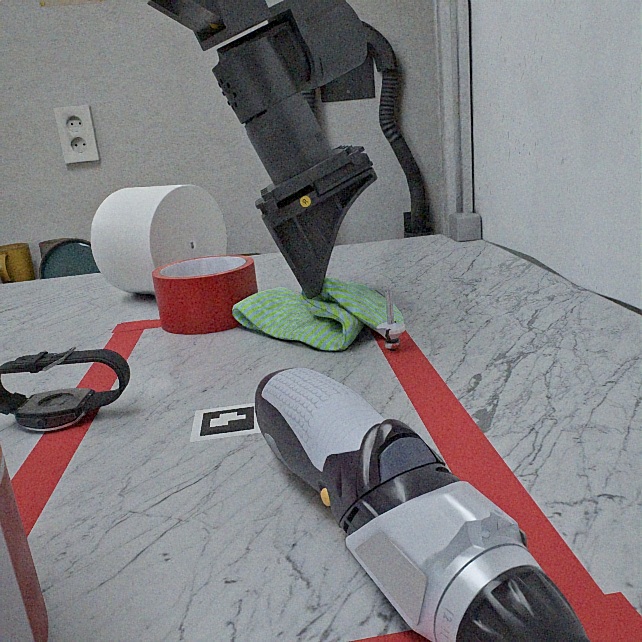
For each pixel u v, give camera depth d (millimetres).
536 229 766
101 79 1526
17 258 1512
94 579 282
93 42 1501
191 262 682
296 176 501
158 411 450
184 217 734
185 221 736
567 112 640
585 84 592
